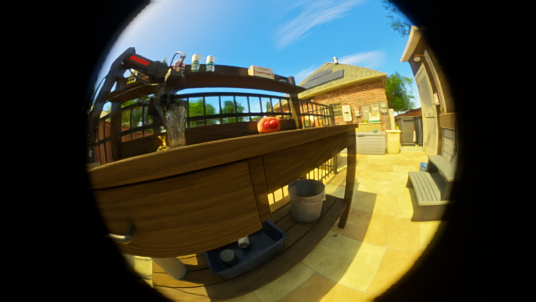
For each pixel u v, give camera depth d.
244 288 0.172
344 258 0.372
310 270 0.372
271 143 0.168
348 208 0.634
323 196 0.583
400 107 8.138
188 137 0.494
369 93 3.324
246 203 0.157
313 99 5.861
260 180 0.191
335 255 0.431
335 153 0.387
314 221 0.572
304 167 0.265
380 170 1.364
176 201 0.096
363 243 0.414
